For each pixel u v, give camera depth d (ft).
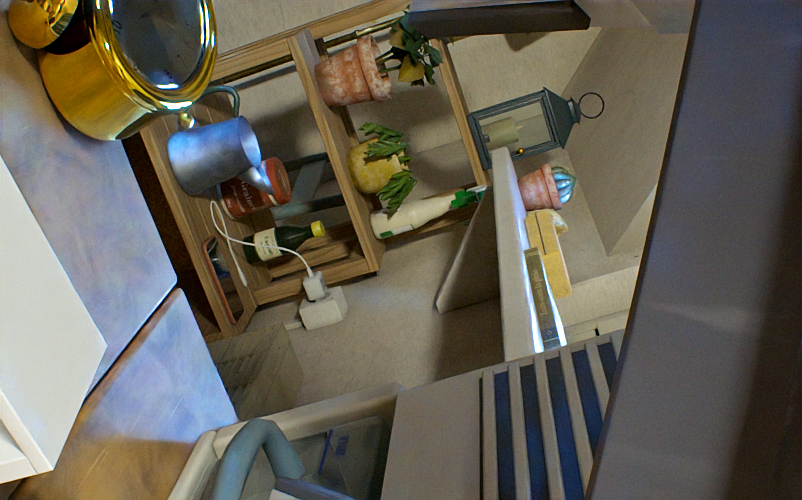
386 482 0.972
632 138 5.788
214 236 5.472
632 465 0.297
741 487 0.274
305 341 5.388
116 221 1.222
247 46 6.336
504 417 1.014
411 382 4.435
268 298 5.927
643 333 0.308
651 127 5.524
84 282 1.095
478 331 4.725
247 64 5.480
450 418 1.055
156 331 1.243
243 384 3.913
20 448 0.350
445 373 4.405
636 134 5.749
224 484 0.879
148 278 1.267
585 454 0.884
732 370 0.286
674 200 0.315
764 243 0.292
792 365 0.275
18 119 1.047
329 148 5.594
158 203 6.774
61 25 1.046
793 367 0.275
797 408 0.251
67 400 0.371
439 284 5.532
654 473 0.291
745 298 0.290
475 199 5.802
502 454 0.946
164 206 6.778
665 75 5.803
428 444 1.017
